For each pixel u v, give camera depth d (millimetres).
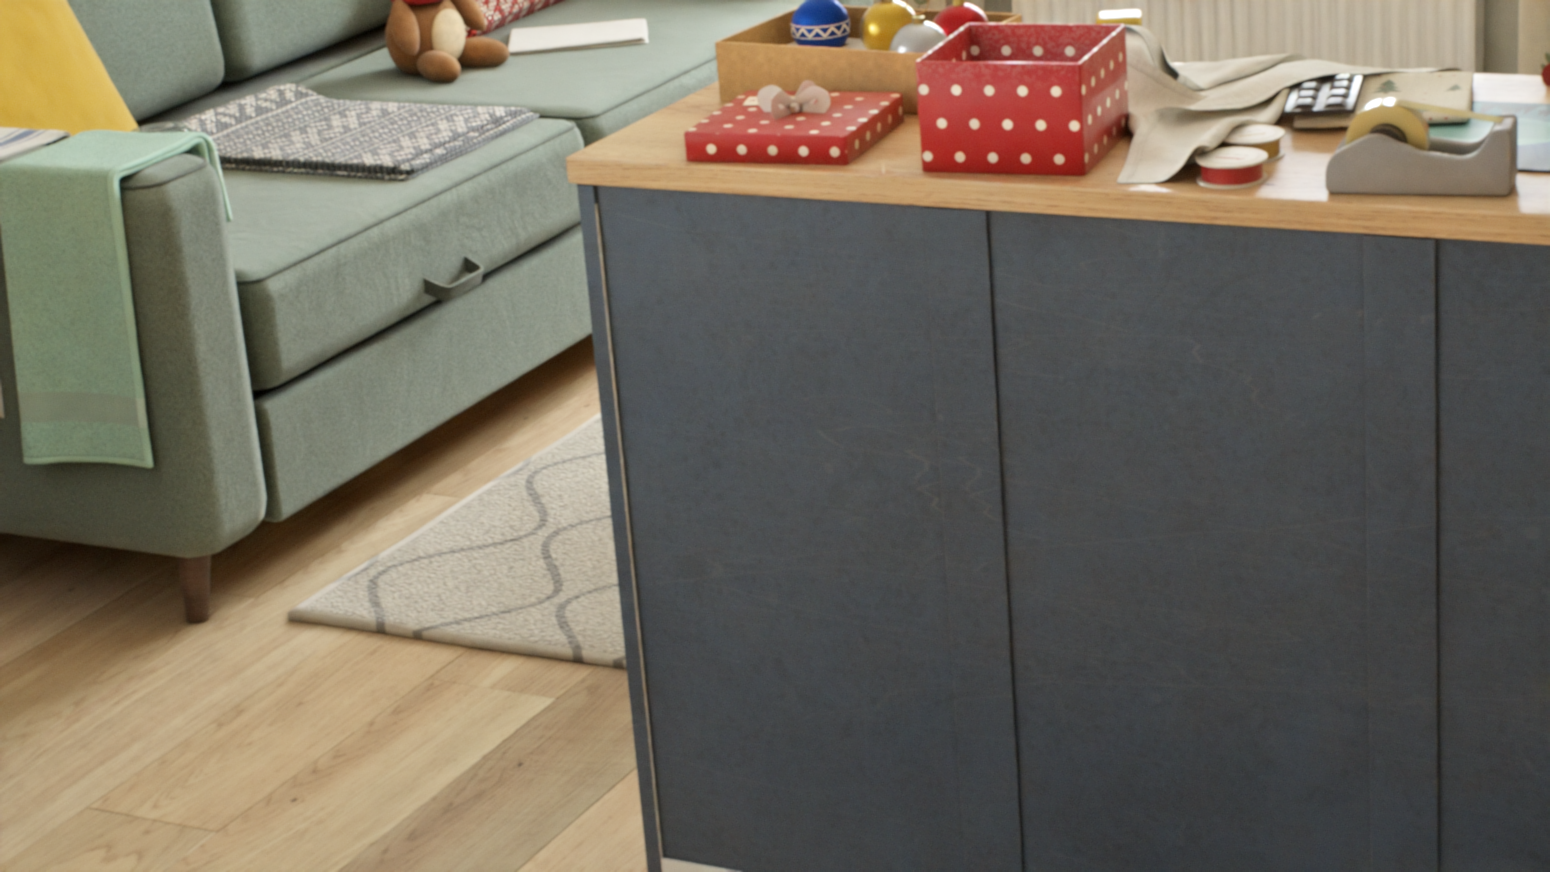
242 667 3886
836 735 2901
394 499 4423
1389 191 2484
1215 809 2731
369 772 3564
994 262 2648
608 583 4037
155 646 3972
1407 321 2484
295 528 4342
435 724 3675
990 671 2790
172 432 3881
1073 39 2728
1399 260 2470
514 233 4507
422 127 4597
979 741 2822
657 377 2857
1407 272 2470
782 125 2751
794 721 2918
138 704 3802
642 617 2962
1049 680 2767
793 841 2968
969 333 2679
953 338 2689
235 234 4166
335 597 4053
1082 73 2586
